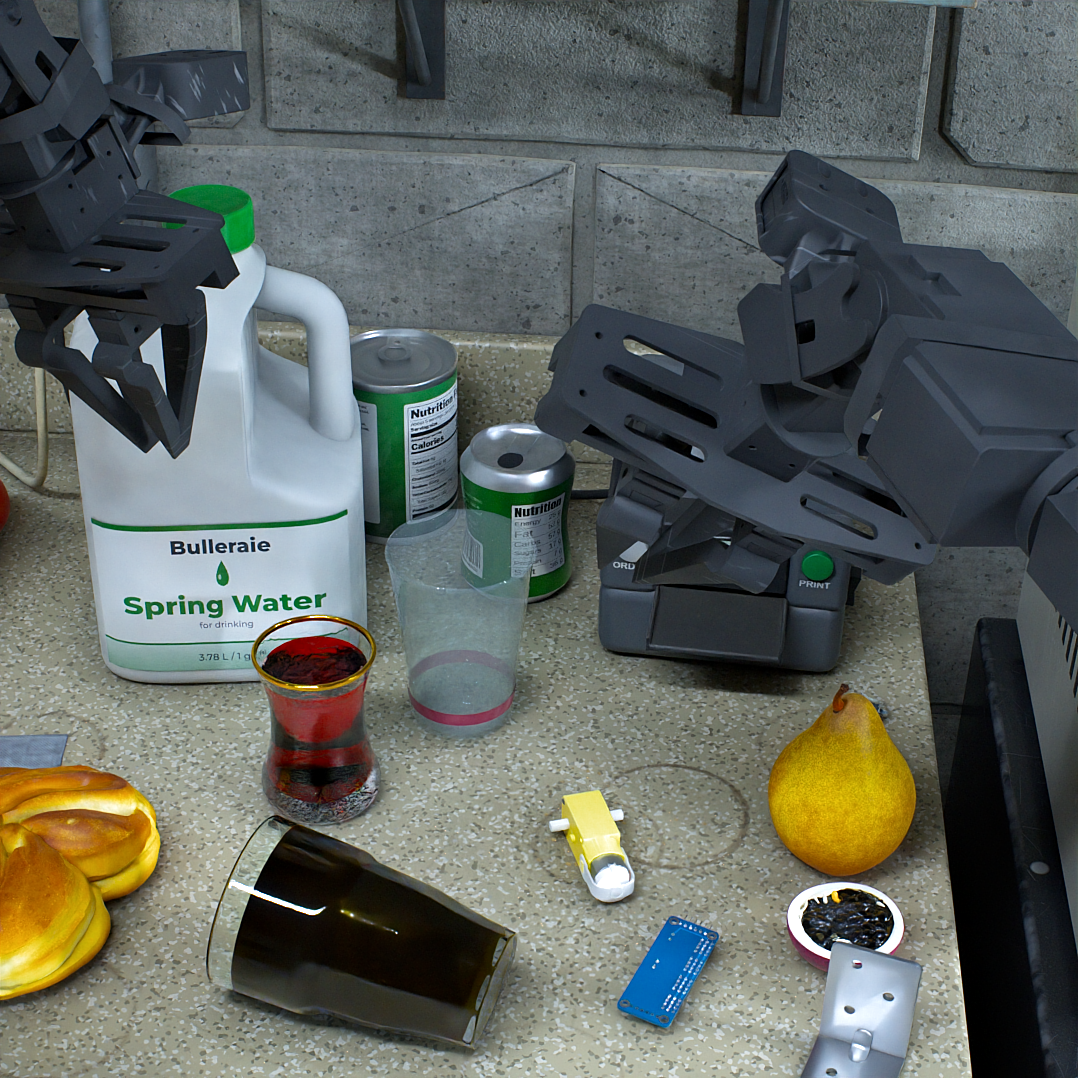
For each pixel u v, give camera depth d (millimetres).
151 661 1078
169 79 822
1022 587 1232
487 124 1203
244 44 1189
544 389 1277
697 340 707
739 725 1081
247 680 1094
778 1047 885
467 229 1242
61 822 922
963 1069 876
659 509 720
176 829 995
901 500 556
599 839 966
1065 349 575
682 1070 872
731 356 711
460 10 1164
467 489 1136
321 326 1050
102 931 907
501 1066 871
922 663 1134
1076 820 1027
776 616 1078
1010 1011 1064
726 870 983
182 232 786
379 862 980
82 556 1198
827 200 712
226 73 840
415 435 1179
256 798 1017
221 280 790
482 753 1054
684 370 1140
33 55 751
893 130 1188
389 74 1189
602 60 1176
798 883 976
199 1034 879
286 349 1272
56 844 917
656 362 1147
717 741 1068
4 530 1219
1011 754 1161
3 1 739
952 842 1318
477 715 1051
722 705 1095
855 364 642
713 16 1157
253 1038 879
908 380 549
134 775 1029
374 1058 872
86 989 899
